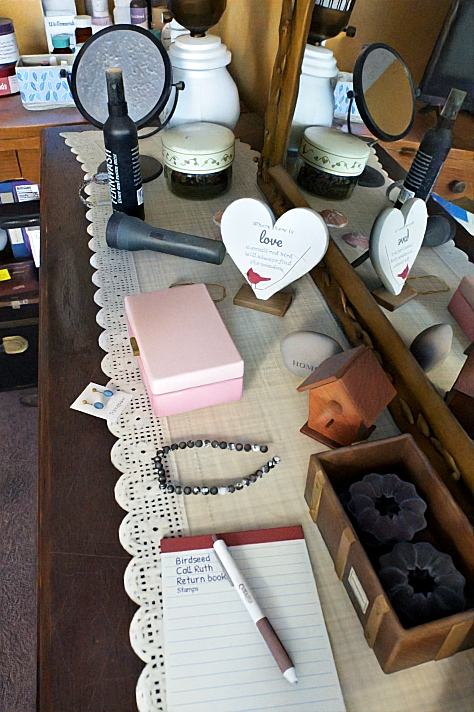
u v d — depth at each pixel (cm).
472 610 43.4
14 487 152.8
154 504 57.3
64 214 98.7
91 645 47.5
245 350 73.9
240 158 115.6
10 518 146.1
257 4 130.4
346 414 59.4
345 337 76.0
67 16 147.9
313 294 82.8
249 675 45.3
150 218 97.8
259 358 72.8
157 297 72.2
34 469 157.1
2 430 166.9
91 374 70.5
